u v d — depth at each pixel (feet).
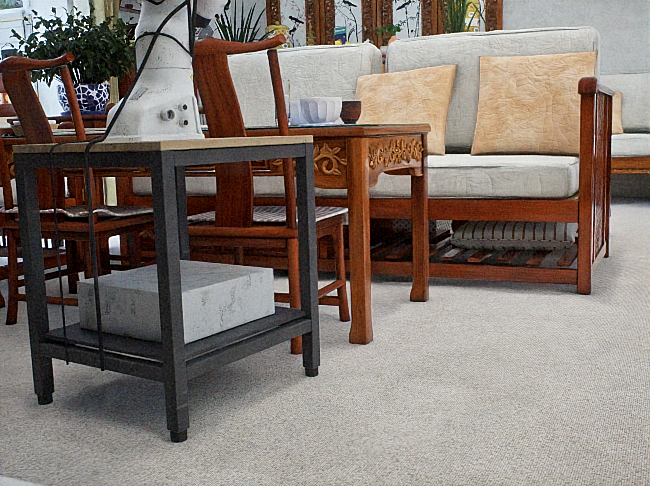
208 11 6.441
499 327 6.807
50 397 5.203
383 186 8.740
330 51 10.946
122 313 4.965
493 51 9.942
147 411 5.003
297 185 5.416
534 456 4.143
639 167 15.553
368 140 6.316
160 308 4.386
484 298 7.968
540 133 9.123
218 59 5.864
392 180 8.683
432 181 8.496
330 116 7.048
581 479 3.859
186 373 4.483
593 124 7.715
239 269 5.442
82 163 4.600
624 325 6.744
